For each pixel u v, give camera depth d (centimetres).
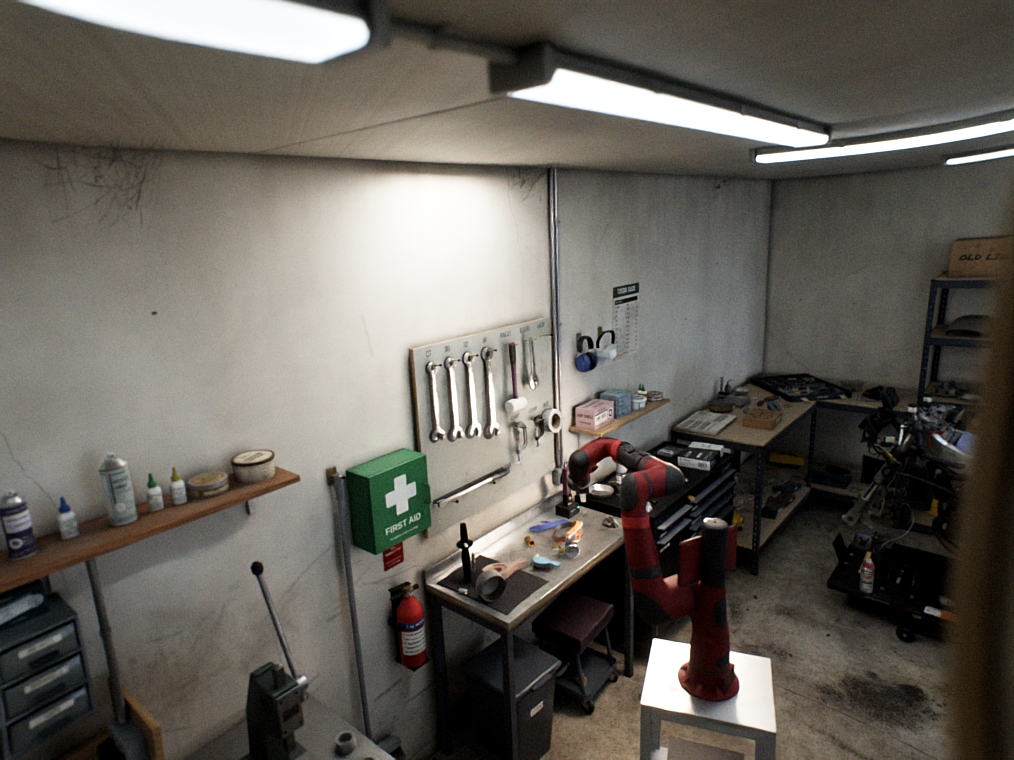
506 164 268.6
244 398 198.0
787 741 282.8
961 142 298.0
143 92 105.8
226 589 201.1
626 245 361.2
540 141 198.7
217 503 175.4
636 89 108.3
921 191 461.2
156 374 177.5
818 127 192.7
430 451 257.4
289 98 117.1
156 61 88.3
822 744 281.2
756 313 534.3
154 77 96.7
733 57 103.5
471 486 275.9
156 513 171.0
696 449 385.0
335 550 231.6
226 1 55.7
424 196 243.5
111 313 167.0
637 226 367.9
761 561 429.4
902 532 456.2
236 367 194.9
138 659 182.9
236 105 120.4
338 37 65.0
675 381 431.4
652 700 215.8
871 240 487.4
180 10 54.5
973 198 444.7
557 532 303.9
